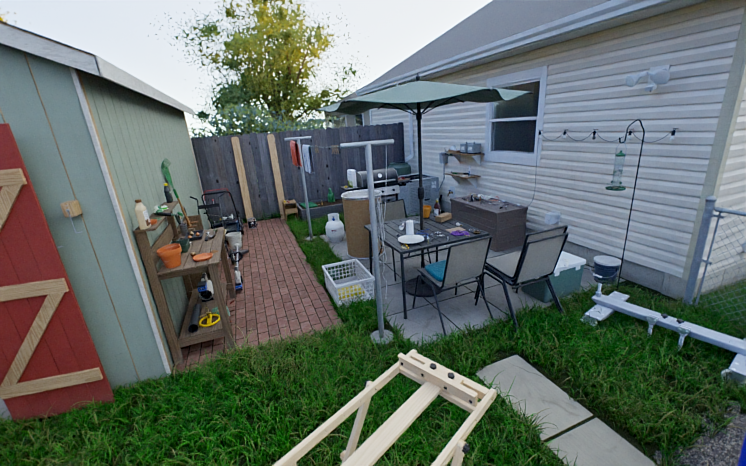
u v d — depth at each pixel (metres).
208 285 3.496
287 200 7.076
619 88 3.468
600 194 3.856
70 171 2.148
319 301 3.754
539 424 2.022
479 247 2.918
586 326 2.847
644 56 3.208
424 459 1.843
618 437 1.971
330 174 7.699
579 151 4.004
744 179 3.066
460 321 3.200
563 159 4.208
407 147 8.077
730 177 2.948
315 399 2.312
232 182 6.975
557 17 3.722
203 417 2.231
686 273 3.194
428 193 6.775
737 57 2.626
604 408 2.148
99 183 2.220
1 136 1.879
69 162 2.134
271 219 7.377
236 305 3.796
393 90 2.814
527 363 2.603
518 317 3.071
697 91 2.898
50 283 2.130
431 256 4.767
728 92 2.708
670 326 2.634
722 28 2.688
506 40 4.199
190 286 3.757
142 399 2.510
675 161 3.127
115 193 2.317
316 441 1.222
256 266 4.864
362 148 7.819
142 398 2.516
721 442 1.900
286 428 2.190
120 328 2.497
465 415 2.118
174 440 2.093
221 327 2.982
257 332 3.261
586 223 4.071
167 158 4.157
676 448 1.835
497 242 4.720
